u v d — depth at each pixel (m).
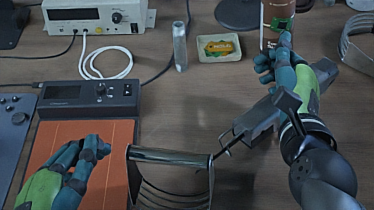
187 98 0.932
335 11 1.072
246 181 0.790
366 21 1.038
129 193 0.734
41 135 0.889
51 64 1.040
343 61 0.958
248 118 0.804
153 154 0.698
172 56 1.012
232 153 0.832
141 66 1.008
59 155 0.635
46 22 1.085
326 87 0.868
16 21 1.118
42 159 0.850
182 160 0.687
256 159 0.818
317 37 1.018
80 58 1.040
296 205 0.752
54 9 1.062
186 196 0.779
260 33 0.965
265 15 0.925
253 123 0.796
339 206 0.563
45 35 1.113
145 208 0.774
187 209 0.759
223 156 0.829
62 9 1.060
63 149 0.645
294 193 0.622
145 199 0.785
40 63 1.046
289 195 0.765
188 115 0.902
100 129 0.886
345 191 0.597
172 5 1.146
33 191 0.585
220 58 0.985
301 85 0.728
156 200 0.782
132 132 0.873
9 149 0.883
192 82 0.961
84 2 1.055
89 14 1.061
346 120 0.858
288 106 0.607
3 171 0.849
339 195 0.574
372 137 0.827
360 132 0.836
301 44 1.007
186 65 0.979
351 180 0.604
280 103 0.607
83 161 0.606
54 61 1.046
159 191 0.793
